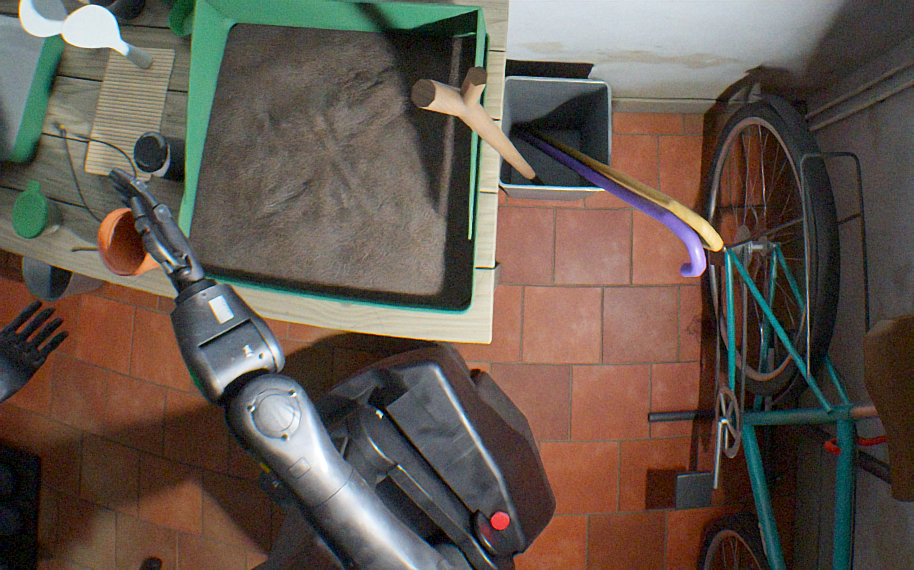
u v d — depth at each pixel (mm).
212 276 643
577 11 1039
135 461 1127
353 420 910
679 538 1180
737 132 1384
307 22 793
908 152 1099
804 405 1319
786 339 908
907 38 1136
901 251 1071
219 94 766
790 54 1247
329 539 414
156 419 1196
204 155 726
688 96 1596
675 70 1359
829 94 1486
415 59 814
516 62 1338
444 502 891
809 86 1490
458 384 1093
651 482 1255
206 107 745
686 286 1505
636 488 1246
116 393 1207
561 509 1212
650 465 1277
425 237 706
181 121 784
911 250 1037
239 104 763
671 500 1231
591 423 1326
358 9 740
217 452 1184
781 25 1081
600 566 1138
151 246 465
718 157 1488
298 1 722
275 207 705
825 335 845
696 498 995
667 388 1376
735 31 1119
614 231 1564
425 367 1060
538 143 1457
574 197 1427
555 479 1250
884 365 593
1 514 927
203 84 727
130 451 1137
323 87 787
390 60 811
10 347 501
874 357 601
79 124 760
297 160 735
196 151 713
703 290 1501
